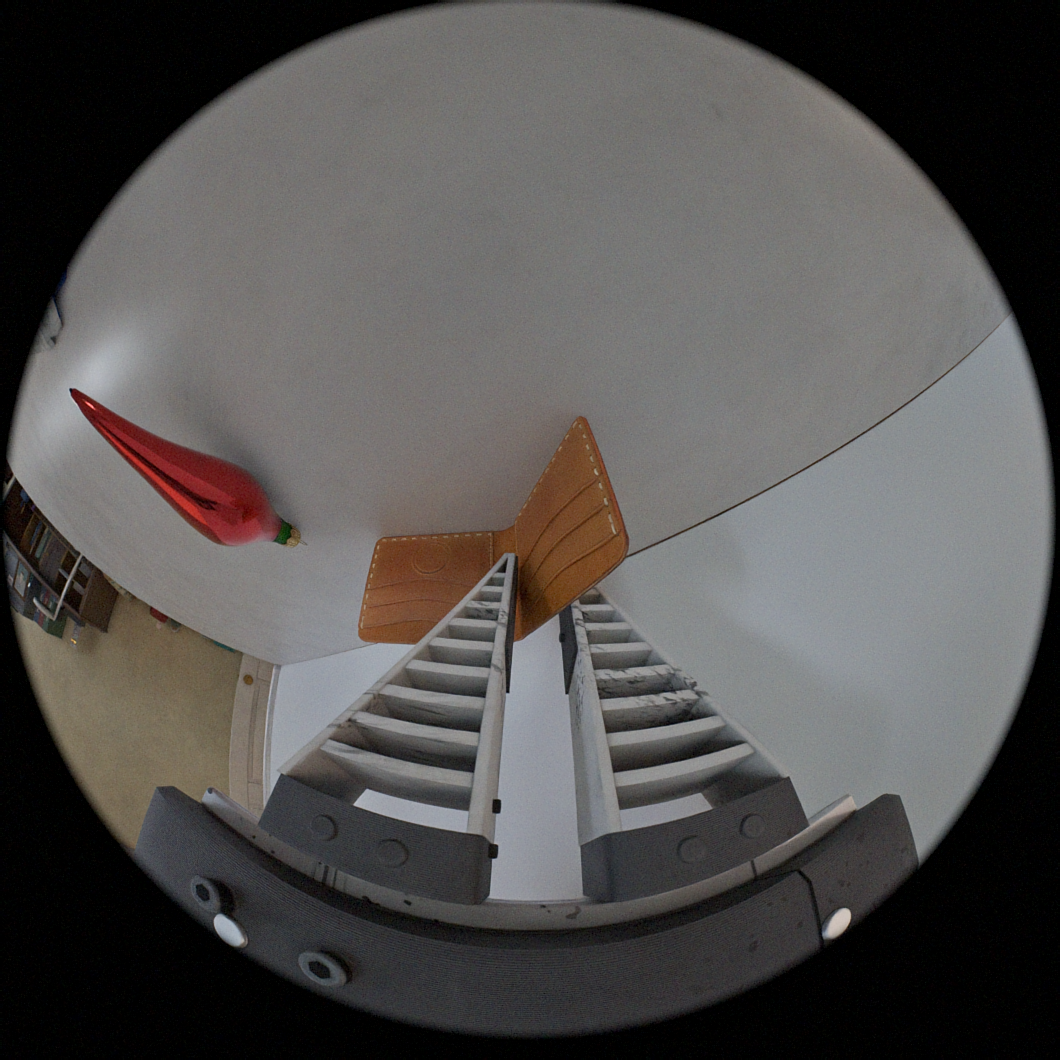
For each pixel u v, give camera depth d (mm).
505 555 107
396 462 105
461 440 100
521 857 99
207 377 58
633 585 162
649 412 95
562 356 78
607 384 86
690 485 126
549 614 87
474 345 74
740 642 109
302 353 65
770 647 98
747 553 127
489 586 88
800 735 68
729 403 91
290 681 501
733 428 100
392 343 70
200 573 171
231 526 78
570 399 90
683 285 59
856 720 52
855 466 96
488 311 66
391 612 115
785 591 105
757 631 106
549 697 156
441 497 122
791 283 50
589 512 76
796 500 118
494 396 88
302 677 447
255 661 1099
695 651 122
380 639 108
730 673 105
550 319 69
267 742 461
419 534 141
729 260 50
